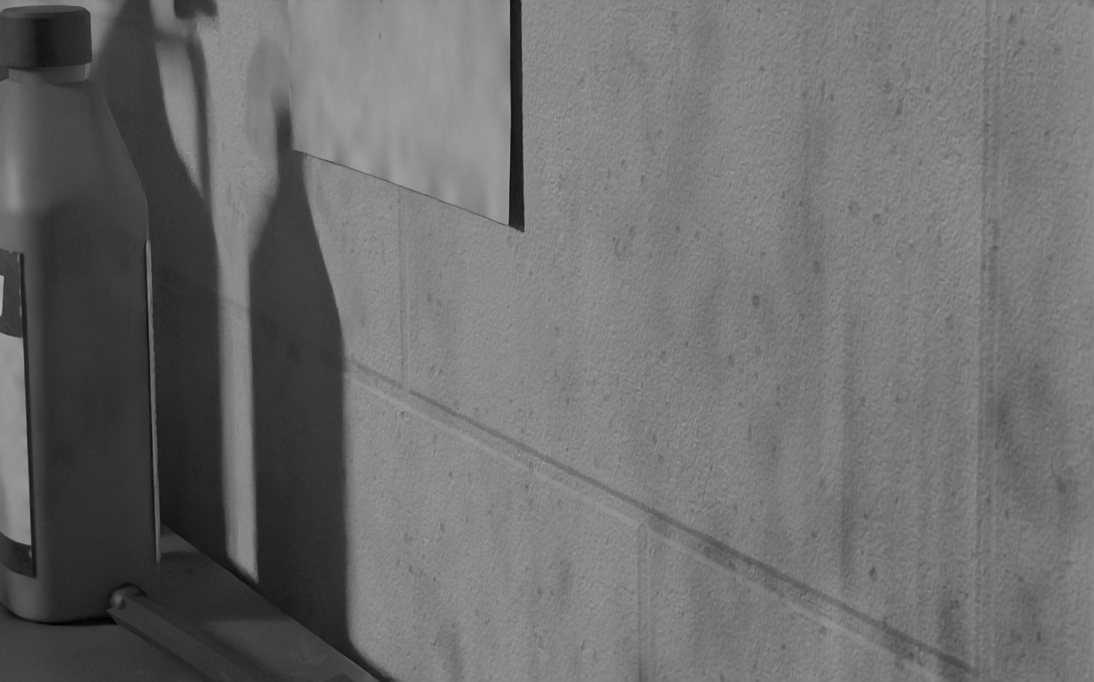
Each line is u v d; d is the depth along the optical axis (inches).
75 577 49.98
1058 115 31.21
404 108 46.28
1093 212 30.81
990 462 32.87
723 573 38.57
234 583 52.38
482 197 43.82
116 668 47.89
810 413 36.24
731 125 37.37
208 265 55.39
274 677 47.34
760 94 36.66
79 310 49.25
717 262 37.99
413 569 47.84
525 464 43.69
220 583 52.39
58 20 49.75
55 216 48.88
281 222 51.80
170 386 57.98
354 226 48.83
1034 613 32.38
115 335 49.54
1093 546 31.31
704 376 38.56
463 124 44.30
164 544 54.85
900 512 34.61
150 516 50.45
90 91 50.09
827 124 35.32
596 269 41.07
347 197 48.99
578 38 40.96
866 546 35.35
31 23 49.70
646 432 40.16
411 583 47.97
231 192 53.94
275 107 51.58
